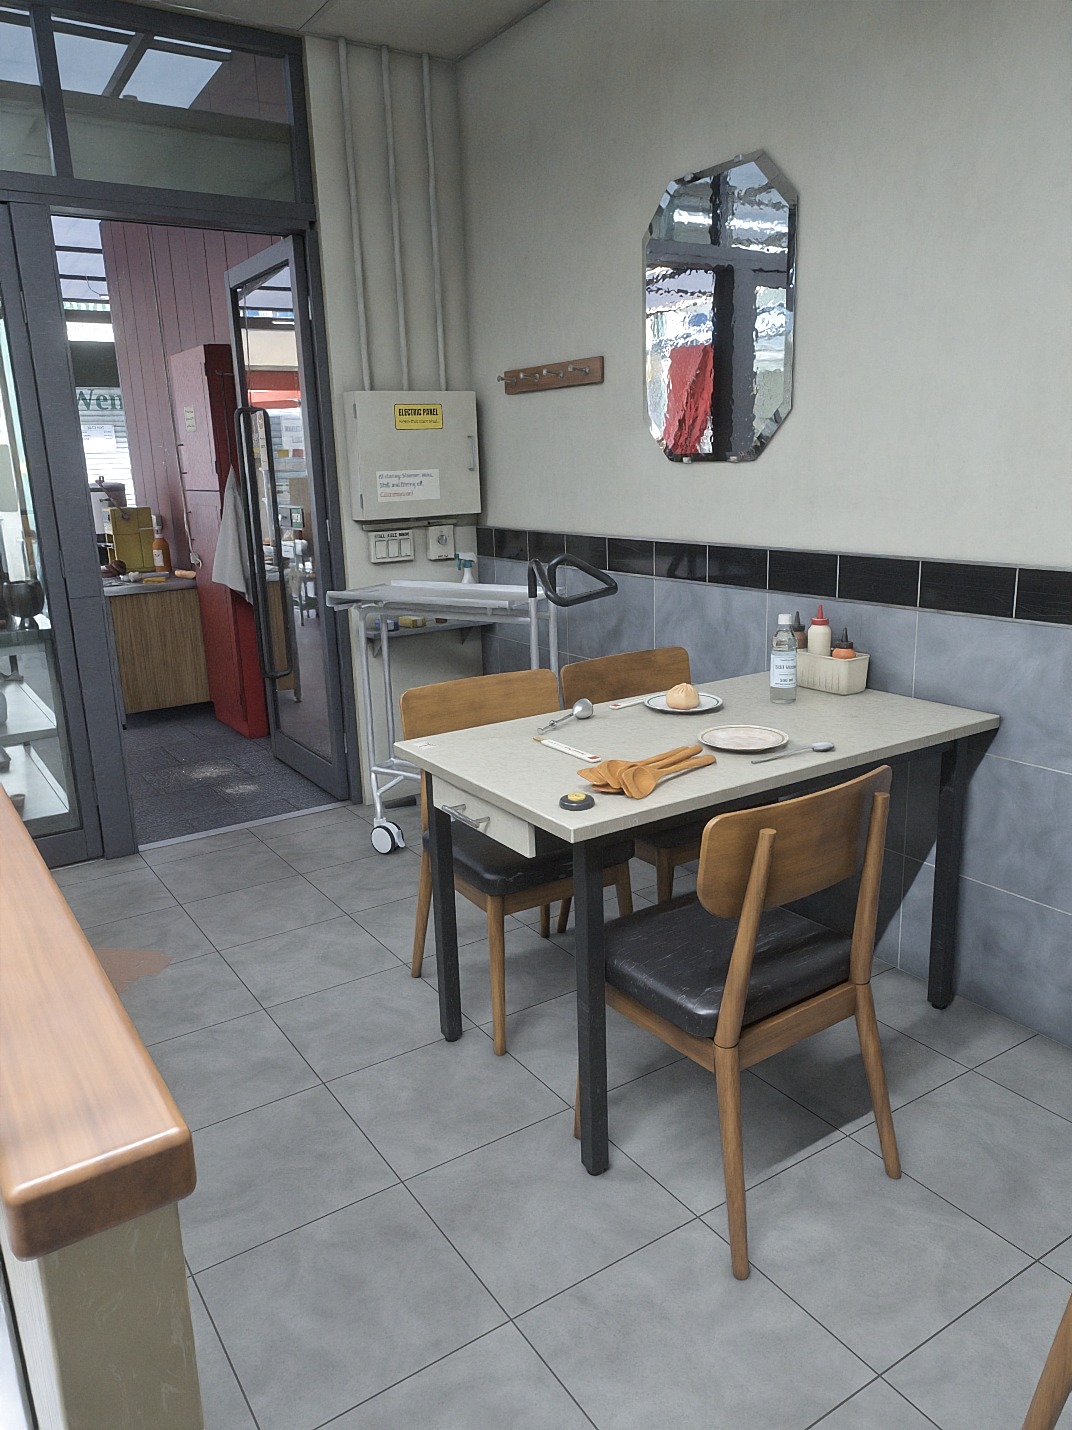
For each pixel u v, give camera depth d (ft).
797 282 8.875
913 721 7.774
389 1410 5.084
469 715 8.838
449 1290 5.782
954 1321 5.485
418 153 12.639
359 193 12.339
